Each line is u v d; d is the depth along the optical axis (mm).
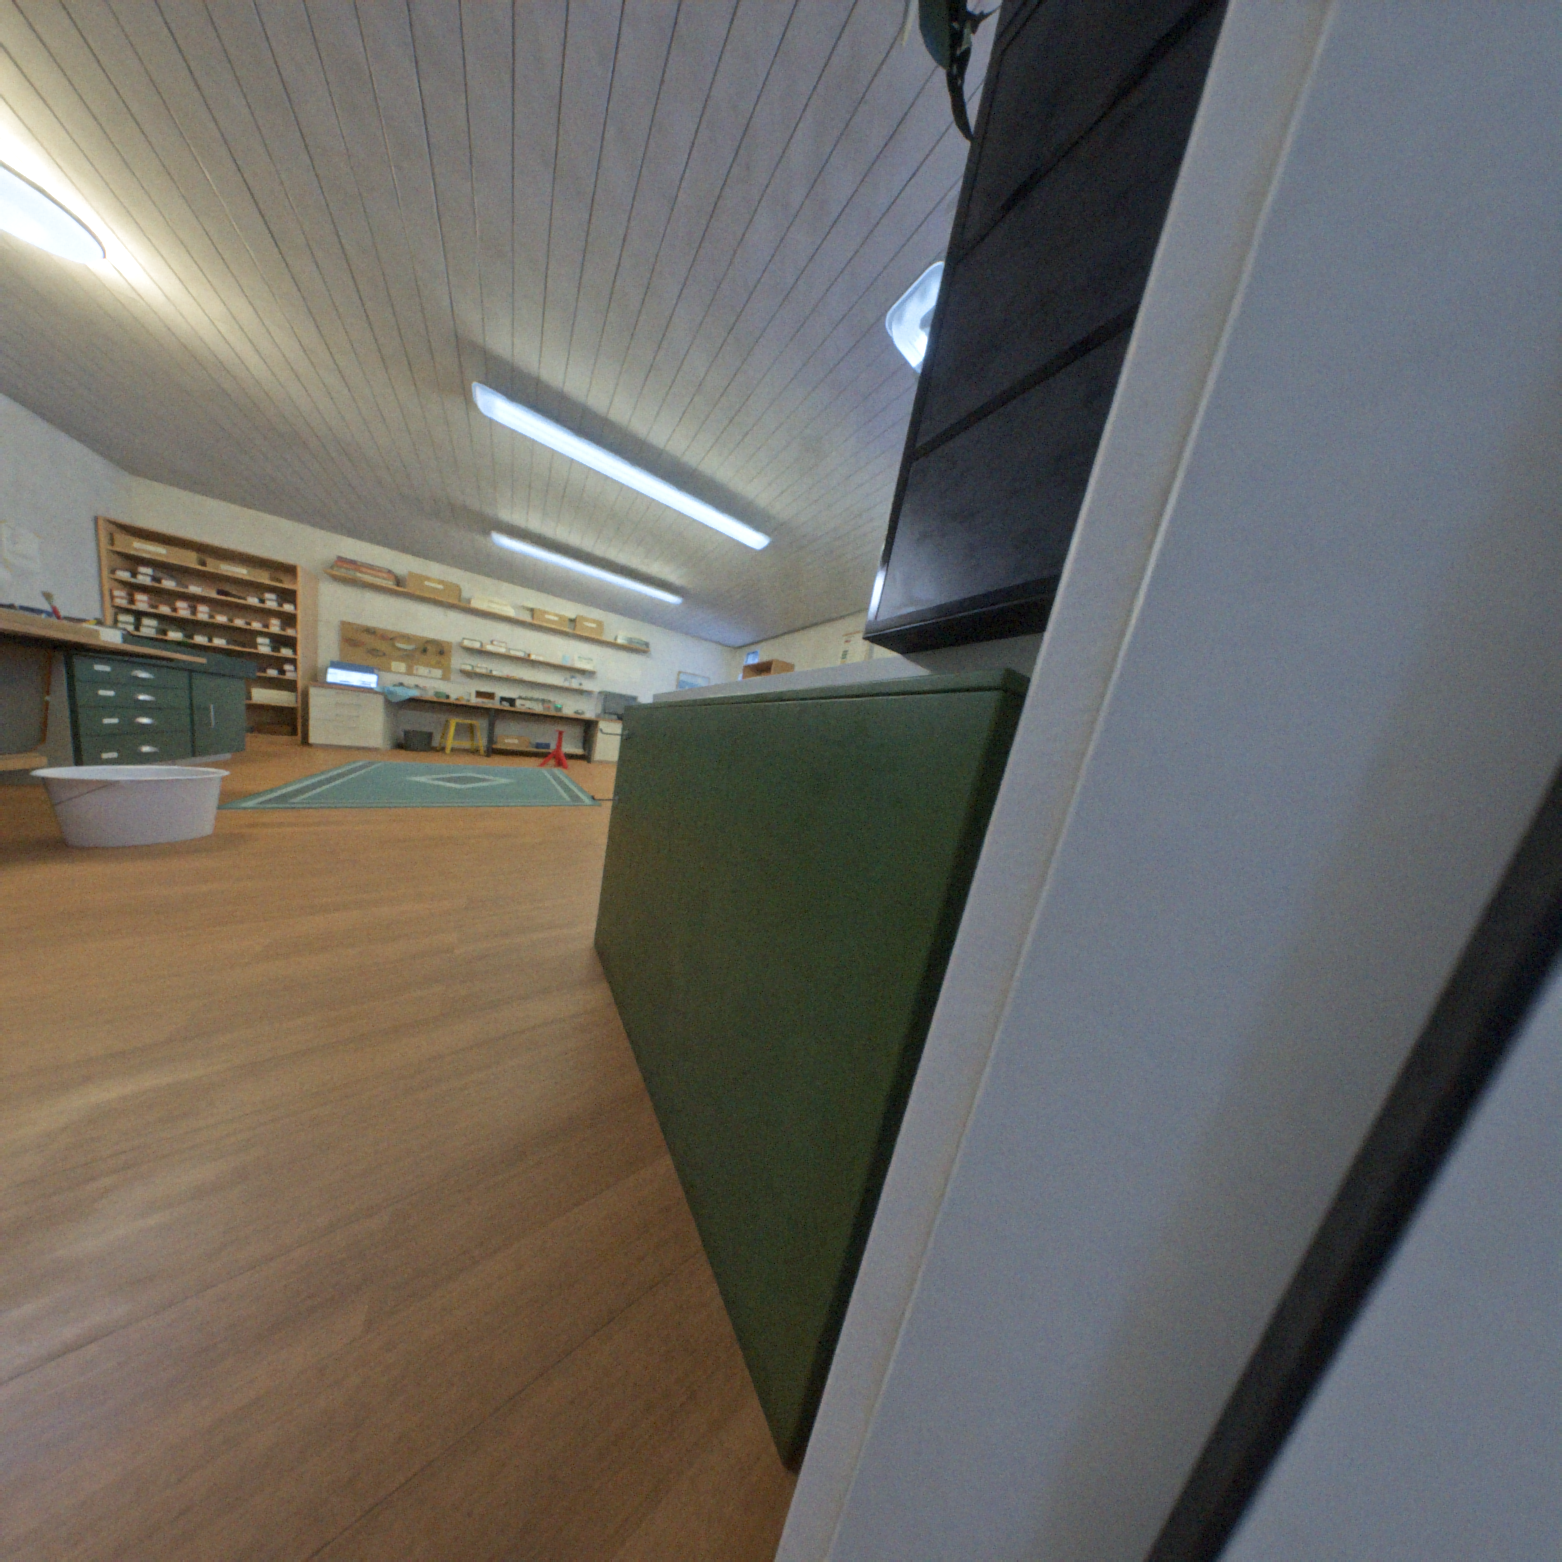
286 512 3148
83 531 2565
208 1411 244
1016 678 173
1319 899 52
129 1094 422
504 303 1362
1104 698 76
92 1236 313
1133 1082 65
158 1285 292
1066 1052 73
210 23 852
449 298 1366
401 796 1901
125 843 1018
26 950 614
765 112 887
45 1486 216
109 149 1077
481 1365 272
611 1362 280
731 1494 236
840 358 1420
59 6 852
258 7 825
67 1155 363
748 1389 275
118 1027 500
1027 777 86
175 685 1882
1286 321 58
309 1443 237
